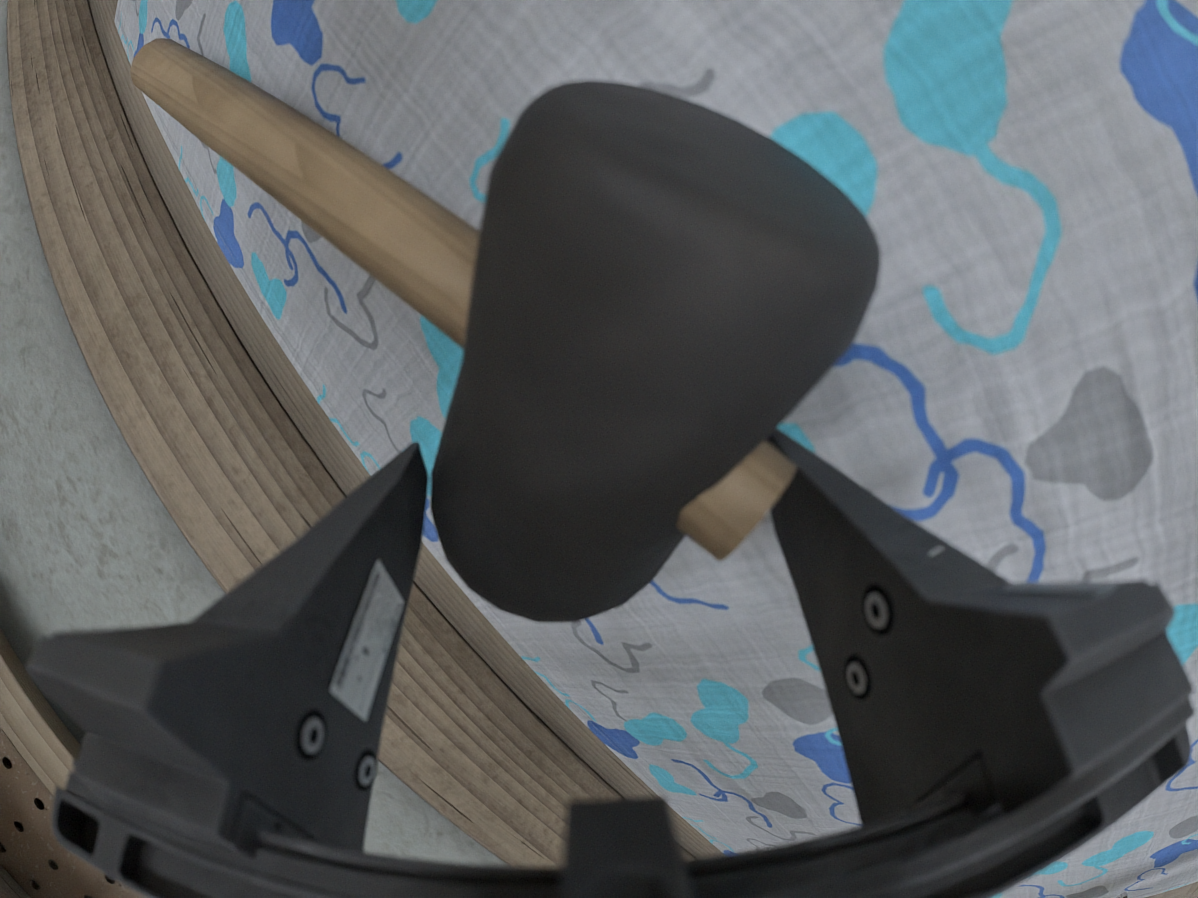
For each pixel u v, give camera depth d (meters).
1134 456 0.073
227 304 0.265
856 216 0.066
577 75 0.100
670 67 0.090
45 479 0.195
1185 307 0.054
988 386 0.089
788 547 0.104
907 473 0.109
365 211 0.105
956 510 0.106
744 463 0.087
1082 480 0.084
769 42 0.078
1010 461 0.093
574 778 0.326
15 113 0.171
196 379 0.254
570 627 0.228
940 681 0.059
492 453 0.086
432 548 0.262
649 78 0.093
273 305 0.227
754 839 0.273
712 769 0.240
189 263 0.263
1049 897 0.156
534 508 0.088
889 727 0.070
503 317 0.068
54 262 0.200
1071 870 0.136
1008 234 0.073
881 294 0.093
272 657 0.060
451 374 0.178
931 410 0.099
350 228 0.107
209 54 0.158
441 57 0.113
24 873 0.088
